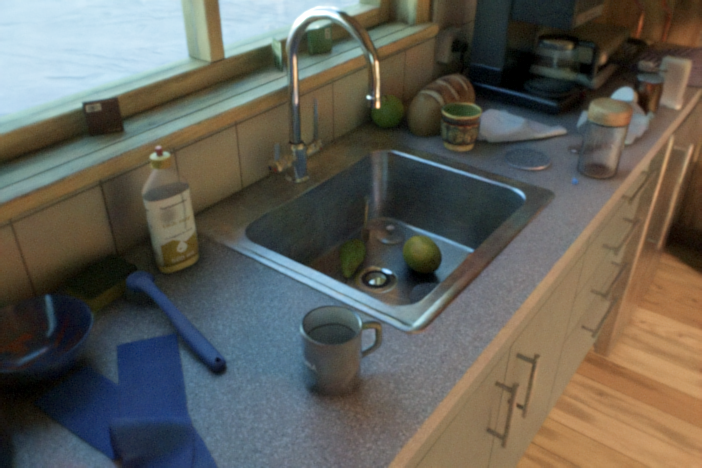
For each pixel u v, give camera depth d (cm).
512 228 116.7
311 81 130.8
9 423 79.1
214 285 102.7
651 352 220.5
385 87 160.7
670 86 166.5
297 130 126.4
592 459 183.3
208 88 123.9
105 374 86.1
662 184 180.0
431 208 144.1
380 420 79.5
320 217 135.1
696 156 259.7
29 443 76.5
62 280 102.3
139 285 96.8
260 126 128.0
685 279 255.7
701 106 192.2
